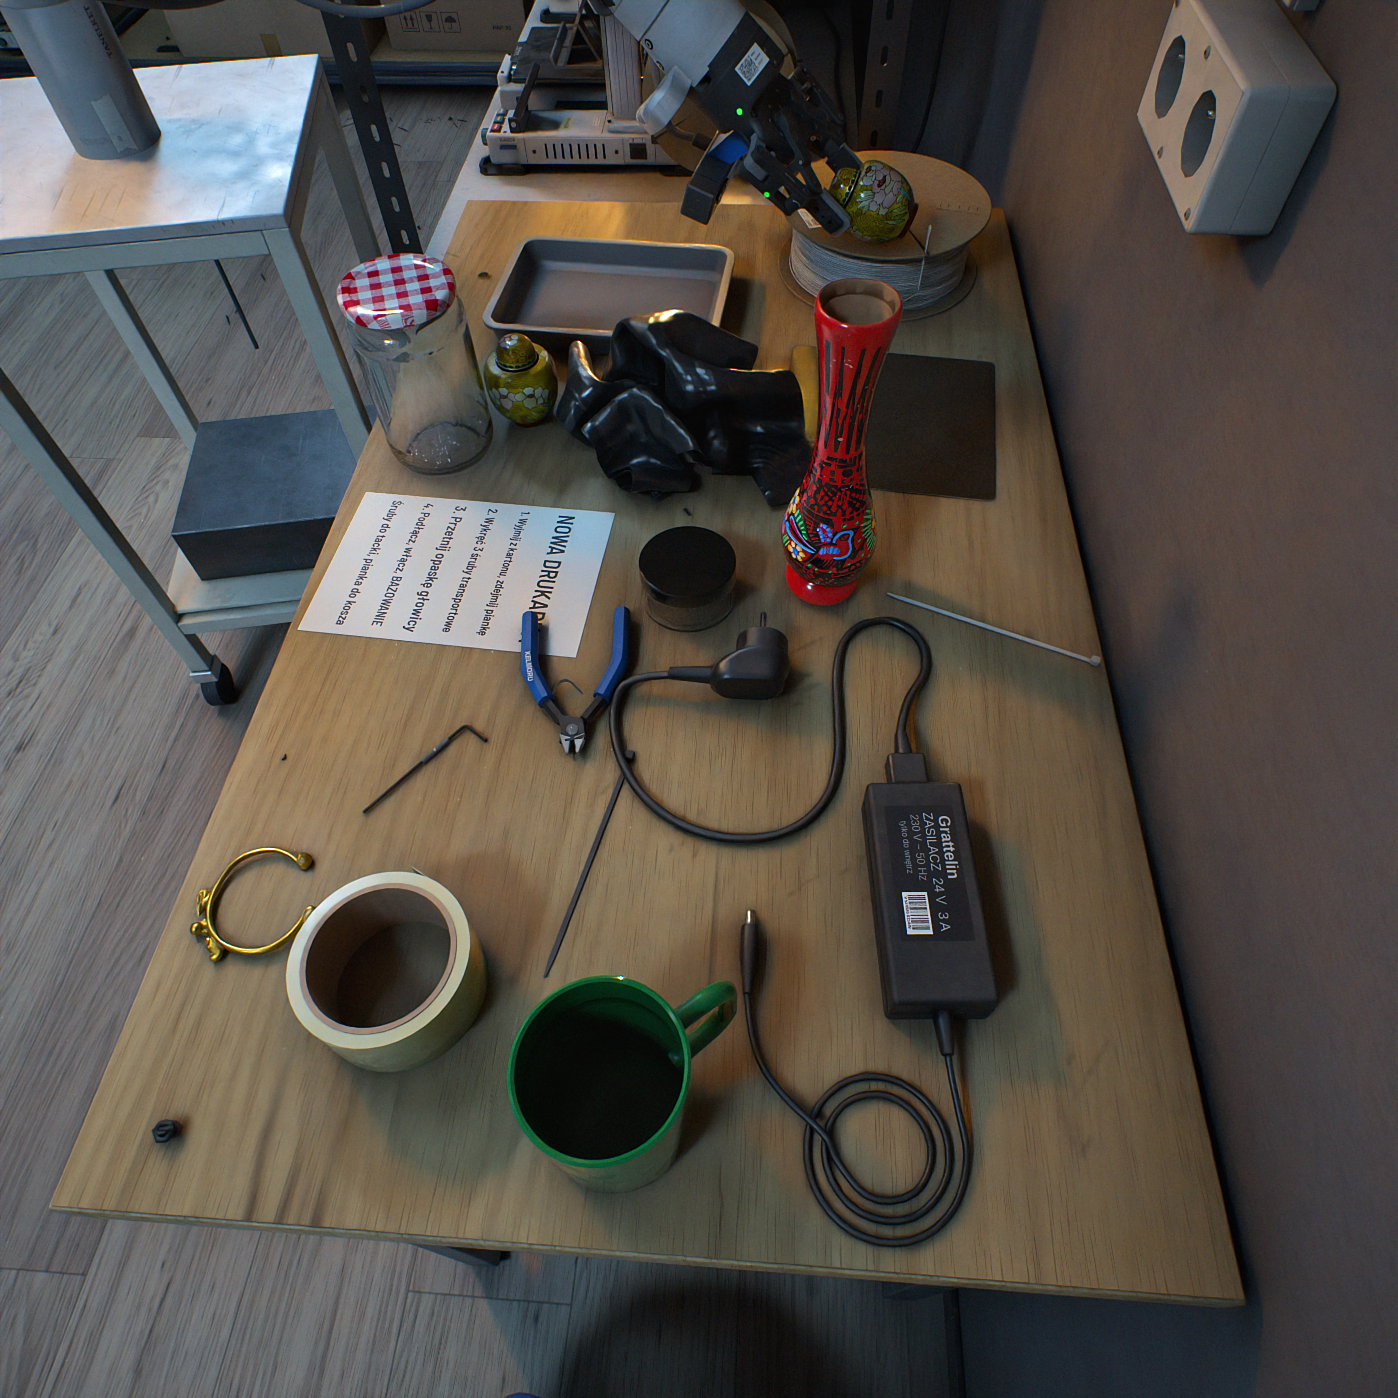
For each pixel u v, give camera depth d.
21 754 1.527
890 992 0.498
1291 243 0.461
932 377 0.843
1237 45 0.454
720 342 0.746
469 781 0.613
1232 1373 0.468
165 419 2.014
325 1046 0.517
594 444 0.751
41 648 1.654
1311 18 0.452
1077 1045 0.509
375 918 0.541
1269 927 0.453
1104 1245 0.455
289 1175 0.480
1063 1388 0.699
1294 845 0.435
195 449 1.464
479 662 0.669
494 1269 1.099
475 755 0.624
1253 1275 0.453
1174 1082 0.497
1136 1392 0.575
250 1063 0.513
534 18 1.720
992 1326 0.892
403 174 2.612
